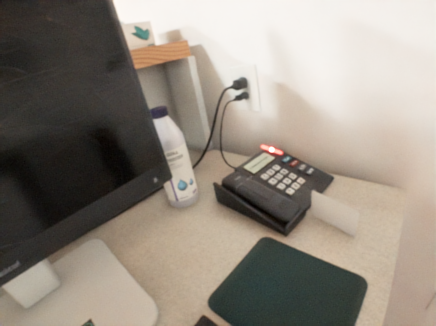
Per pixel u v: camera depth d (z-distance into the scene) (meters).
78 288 0.325
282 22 0.465
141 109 0.345
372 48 0.379
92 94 0.291
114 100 0.313
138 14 0.752
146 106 0.351
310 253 0.328
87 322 0.273
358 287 0.262
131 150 0.341
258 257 0.339
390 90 0.389
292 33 0.463
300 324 0.240
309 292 0.272
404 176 0.436
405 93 0.374
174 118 0.748
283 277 0.300
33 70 0.239
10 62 0.222
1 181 0.229
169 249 0.390
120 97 0.319
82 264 0.370
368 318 0.229
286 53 0.493
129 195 0.347
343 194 0.429
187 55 0.616
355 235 0.337
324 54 0.441
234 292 0.294
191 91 0.647
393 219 0.346
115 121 0.318
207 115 0.758
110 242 0.430
